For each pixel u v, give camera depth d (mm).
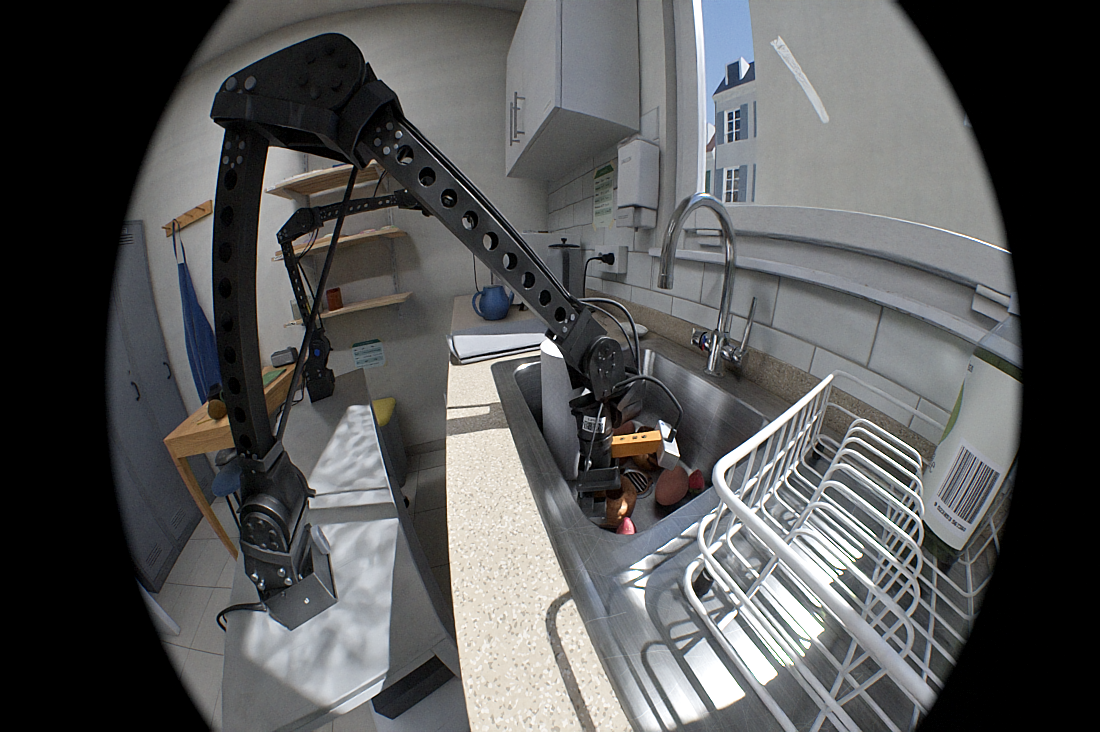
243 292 124
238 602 158
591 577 174
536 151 861
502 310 861
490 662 122
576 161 976
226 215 98
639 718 92
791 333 386
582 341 323
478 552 191
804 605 126
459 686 477
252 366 147
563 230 1306
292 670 137
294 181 666
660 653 124
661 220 668
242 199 98
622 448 386
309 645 172
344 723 376
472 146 1169
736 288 489
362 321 1229
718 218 375
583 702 104
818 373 342
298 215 509
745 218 446
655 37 479
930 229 129
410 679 408
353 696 154
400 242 1192
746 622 132
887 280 222
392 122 149
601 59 528
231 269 108
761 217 411
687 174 561
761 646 114
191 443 412
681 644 130
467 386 449
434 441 1652
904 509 76
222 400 555
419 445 1611
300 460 449
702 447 489
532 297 271
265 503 160
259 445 157
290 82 79
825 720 57
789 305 381
